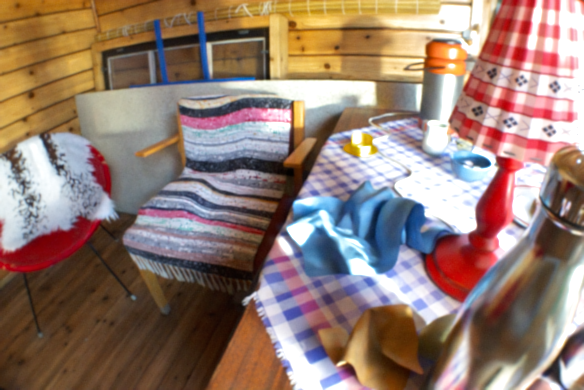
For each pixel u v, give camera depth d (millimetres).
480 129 300
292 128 1178
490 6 1238
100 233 1851
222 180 1248
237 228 1016
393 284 456
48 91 1635
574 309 146
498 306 171
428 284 447
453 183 685
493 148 291
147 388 1006
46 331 1206
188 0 1639
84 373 1042
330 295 450
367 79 1610
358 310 422
